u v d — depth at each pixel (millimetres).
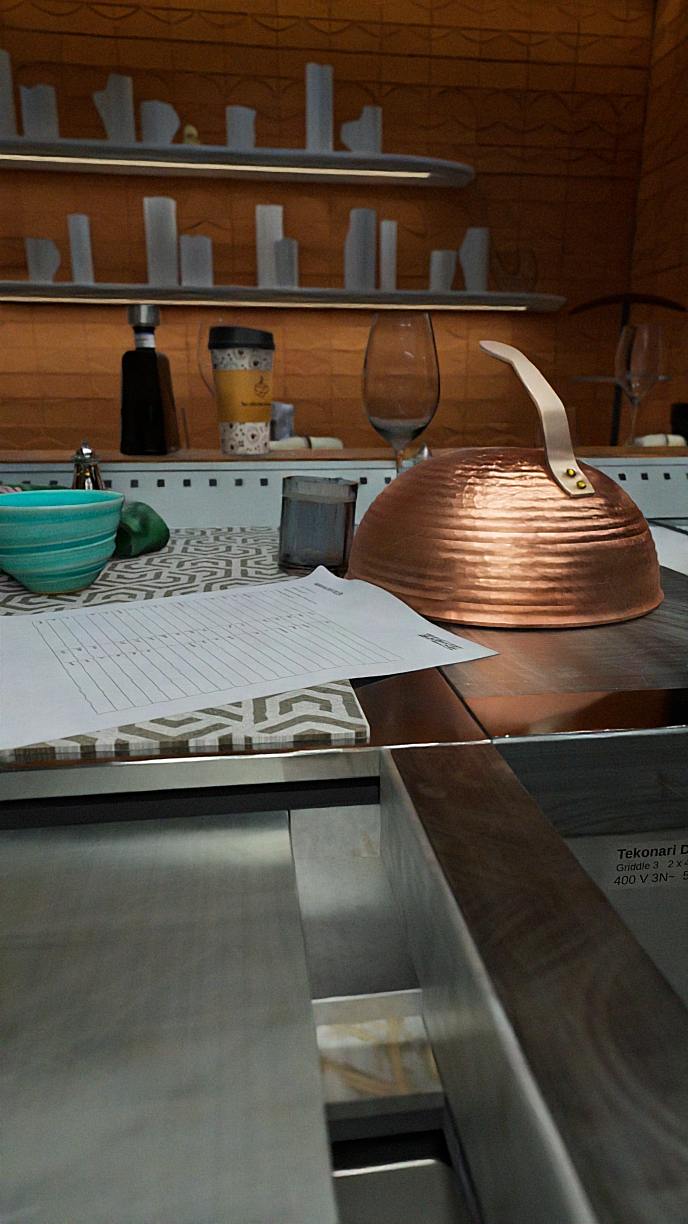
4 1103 196
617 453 1038
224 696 383
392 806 310
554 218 3321
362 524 601
